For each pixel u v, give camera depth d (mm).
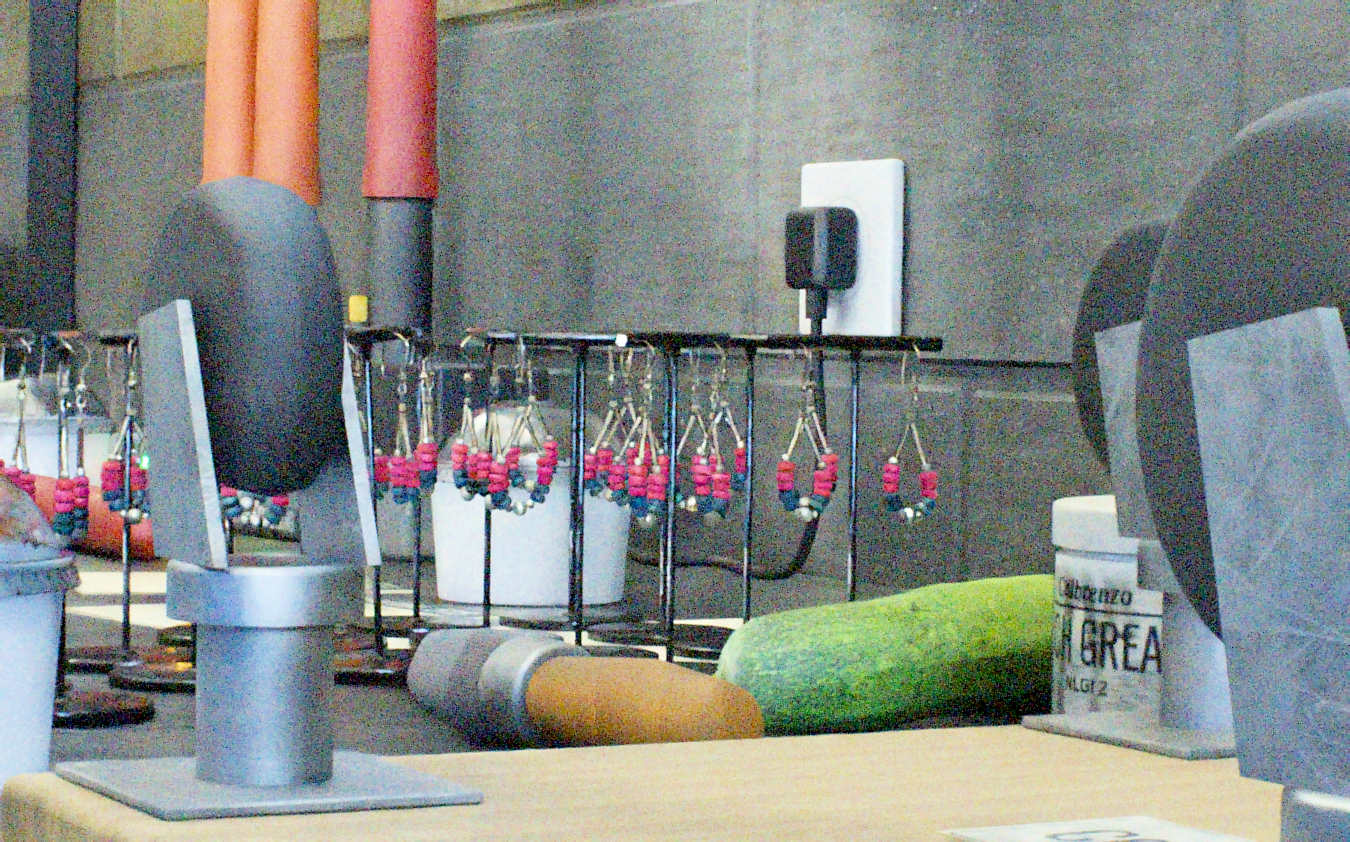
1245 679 385
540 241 1945
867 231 1605
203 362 704
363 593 703
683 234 1793
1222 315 400
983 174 1539
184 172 2476
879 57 1618
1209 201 402
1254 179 394
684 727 889
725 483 1164
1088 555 923
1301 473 376
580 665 941
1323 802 370
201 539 687
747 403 1236
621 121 1857
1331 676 372
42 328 2686
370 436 1157
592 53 1888
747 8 1733
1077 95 1473
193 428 691
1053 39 1489
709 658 1214
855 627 1008
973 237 1546
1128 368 827
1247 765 385
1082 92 1470
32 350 2683
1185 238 406
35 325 2683
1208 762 776
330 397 694
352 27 2193
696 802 701
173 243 721
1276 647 380
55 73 2684
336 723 1027
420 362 1302
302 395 689
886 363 1620
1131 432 825
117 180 2609
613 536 1474
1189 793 723
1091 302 851
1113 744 804
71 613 1383
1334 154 381
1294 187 388
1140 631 905
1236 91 1379
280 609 685
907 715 1022
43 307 2686
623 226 1854
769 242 1712
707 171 1770
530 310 1957
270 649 691
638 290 1838
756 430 1725
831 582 1621
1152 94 1424
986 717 1071
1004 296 1524
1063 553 939
